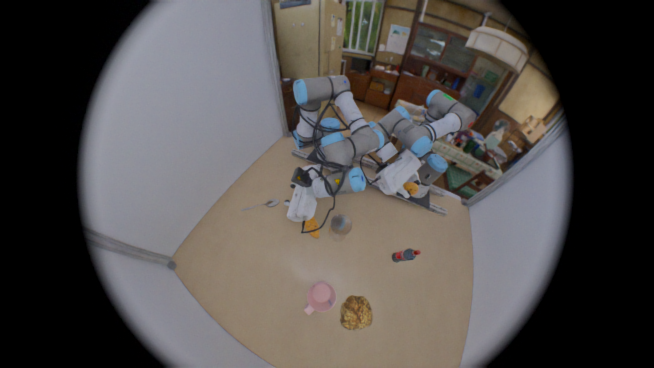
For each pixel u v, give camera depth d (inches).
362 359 10.28
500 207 15.53
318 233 19.72
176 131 12.99
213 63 13.39
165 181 13.40
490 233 15.85
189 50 9.89
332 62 62.68
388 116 15.79
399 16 66.70
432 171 18.99
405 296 15.09
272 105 27.69
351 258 18.69
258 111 24.96
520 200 11.91
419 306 13.99
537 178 9.58
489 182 28.50
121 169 7.81
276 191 25.28
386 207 23.97
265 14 14.57
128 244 9.04
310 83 13.45
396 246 19.69
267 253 18.57
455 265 17.00
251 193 24.74
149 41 5.73
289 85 58.79
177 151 13.98
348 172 13.06
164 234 14.32
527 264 7.61
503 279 9.98
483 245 16.31
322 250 19.33
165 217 14.24
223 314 12.55
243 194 24.51
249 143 26.26
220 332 10.39
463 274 15.87
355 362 10.07
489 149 36.33
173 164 13.95
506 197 14.80
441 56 66.32
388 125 15.76
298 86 13.18
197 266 15.88
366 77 104.17
